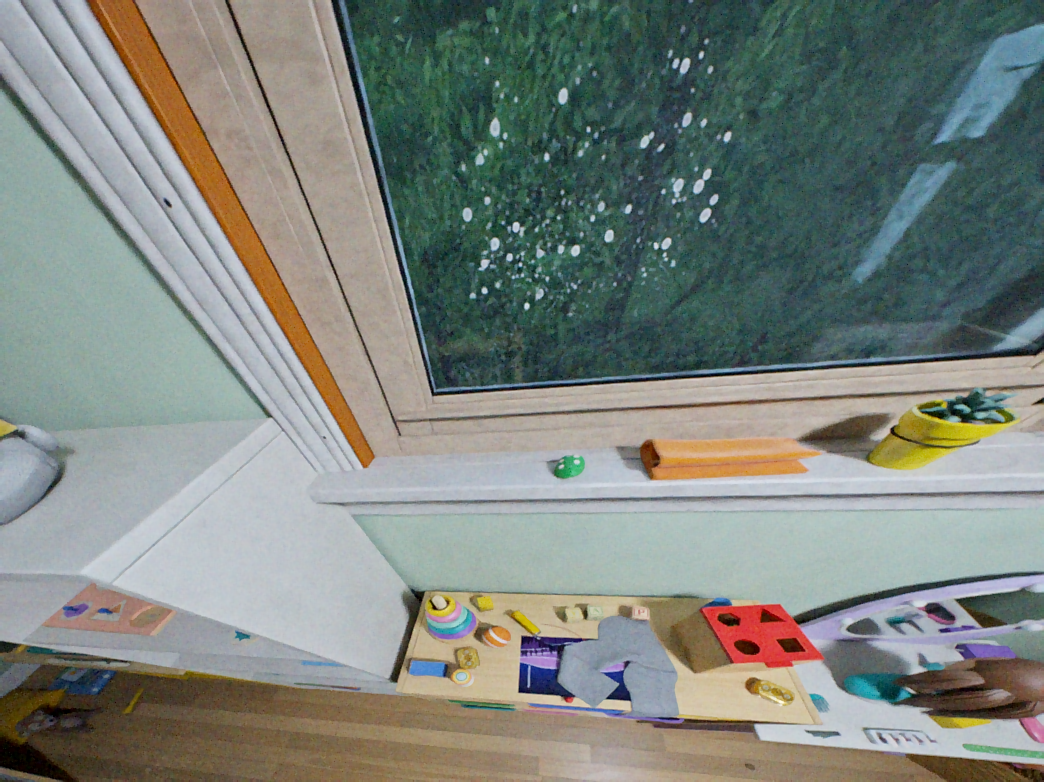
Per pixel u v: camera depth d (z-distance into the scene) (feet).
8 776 4.121
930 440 0.883
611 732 4.058
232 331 0.851
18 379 1.082
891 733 2.139
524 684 1.945
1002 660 1.716
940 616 2.016
